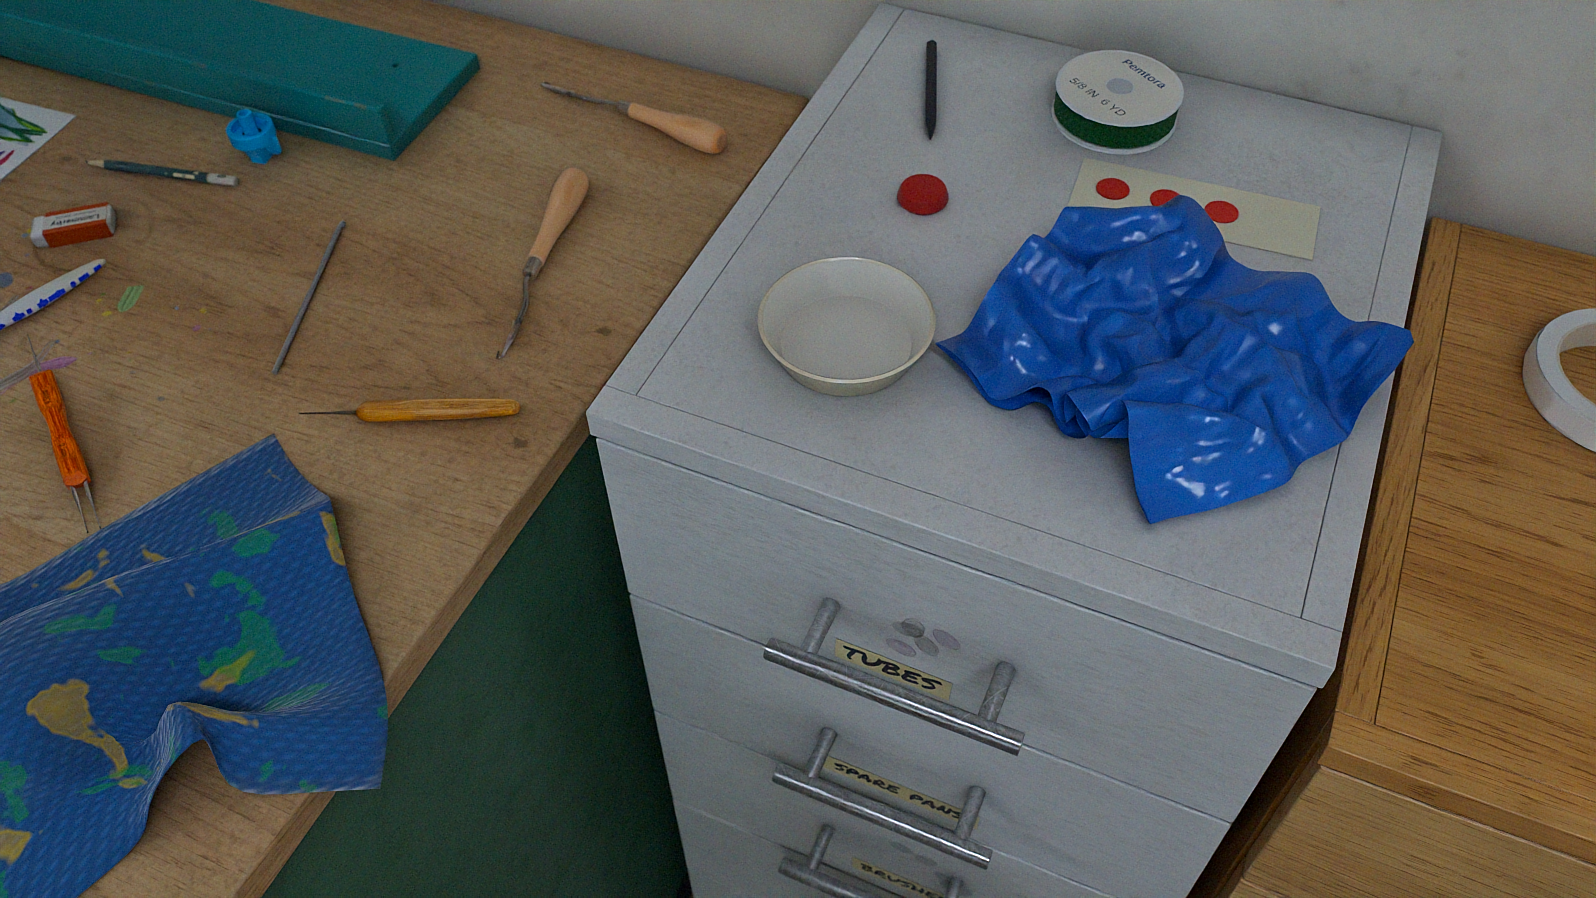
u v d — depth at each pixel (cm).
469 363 77.8
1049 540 58.1
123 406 75.8
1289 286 64.8
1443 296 76.3
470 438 74.0
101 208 85.5
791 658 64.3
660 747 113.2
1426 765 57.4
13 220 86.6
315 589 66.7
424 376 77.1
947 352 63.4
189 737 57.3
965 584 60.5
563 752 91.7
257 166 90.0
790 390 64.0
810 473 60.6
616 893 114.6
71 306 81.3
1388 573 63.9
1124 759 66.3
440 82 93.7
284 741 59.6
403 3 103.0
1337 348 64.0
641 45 97.9
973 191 73.6
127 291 82.0
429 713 70.9
